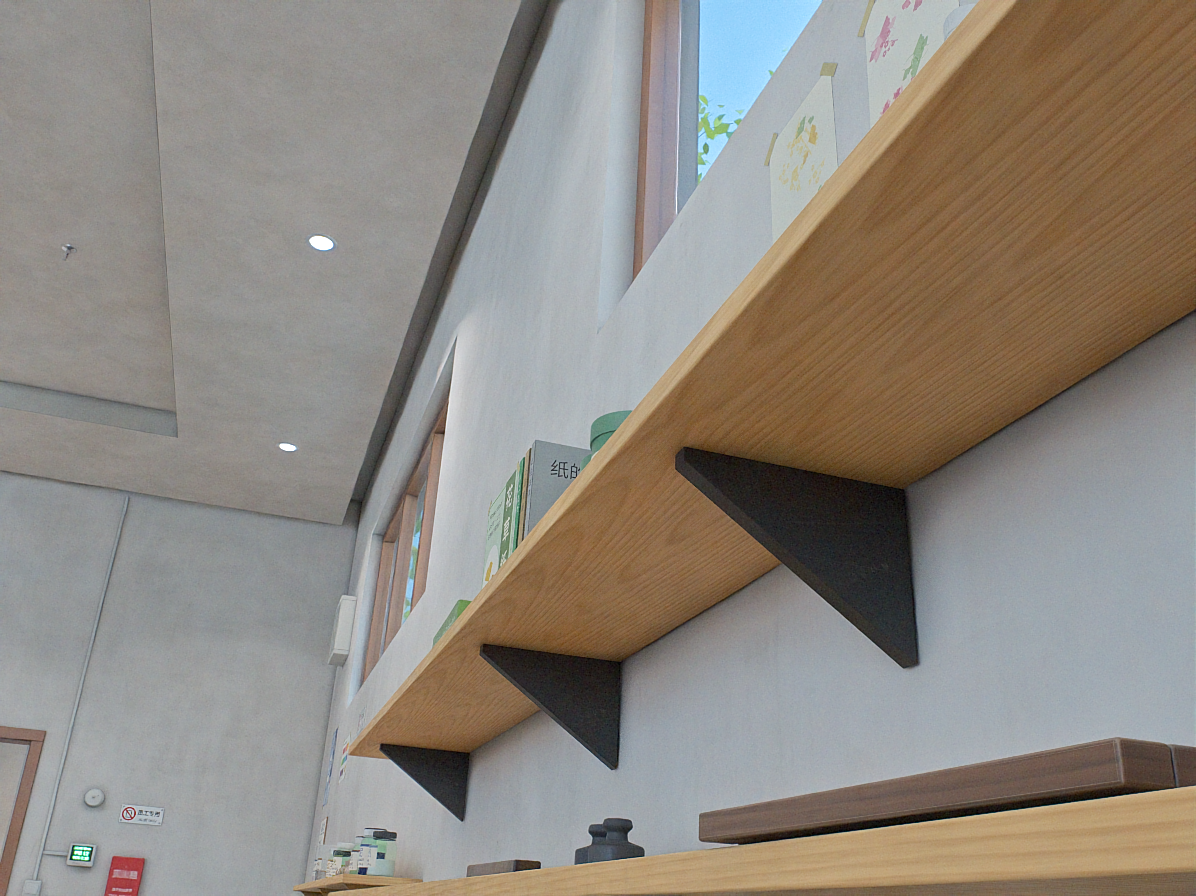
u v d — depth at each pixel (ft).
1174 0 1.360
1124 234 1.814
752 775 3.454
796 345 2.217
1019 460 2.458
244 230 13.376
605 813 4.741
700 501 3.035
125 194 13.601
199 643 21.737
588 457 4.002
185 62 10.737
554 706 4.691
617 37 7.465
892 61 3.405
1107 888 1.158
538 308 8.327
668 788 4.104
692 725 3.994
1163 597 1.981
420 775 7.550
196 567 22.299
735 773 3.575
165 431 19.374
